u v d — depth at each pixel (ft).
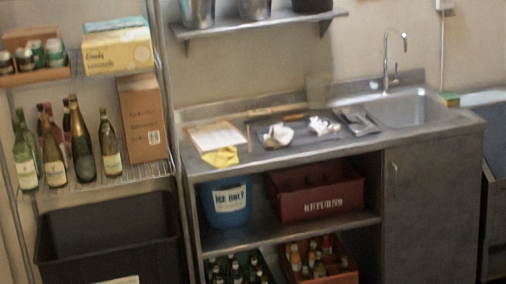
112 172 8.645
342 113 9.733
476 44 11.090
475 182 9.638
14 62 8.474
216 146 9.206
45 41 8.653
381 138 9.030
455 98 9.880
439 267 10.030
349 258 10.312
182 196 8.858
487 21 10.990
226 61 10.126
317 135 9.282
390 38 10.665
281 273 10.924
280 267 11.087
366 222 9.540
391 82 10.590
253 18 9.333
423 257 9.887
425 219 9.650
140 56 8.103
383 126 9.416
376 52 10.691
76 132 8.395
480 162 9.535
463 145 9.360
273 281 9.994
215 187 9.195
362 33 10.515
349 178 10.294
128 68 8.126
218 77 10.183
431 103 10.334
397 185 9.165
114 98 9.899
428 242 9.811
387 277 9.851
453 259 10.042
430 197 9.534
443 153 9.324
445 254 9.970
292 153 8.817
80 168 8.519
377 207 9.644
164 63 8.167
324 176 10.514
